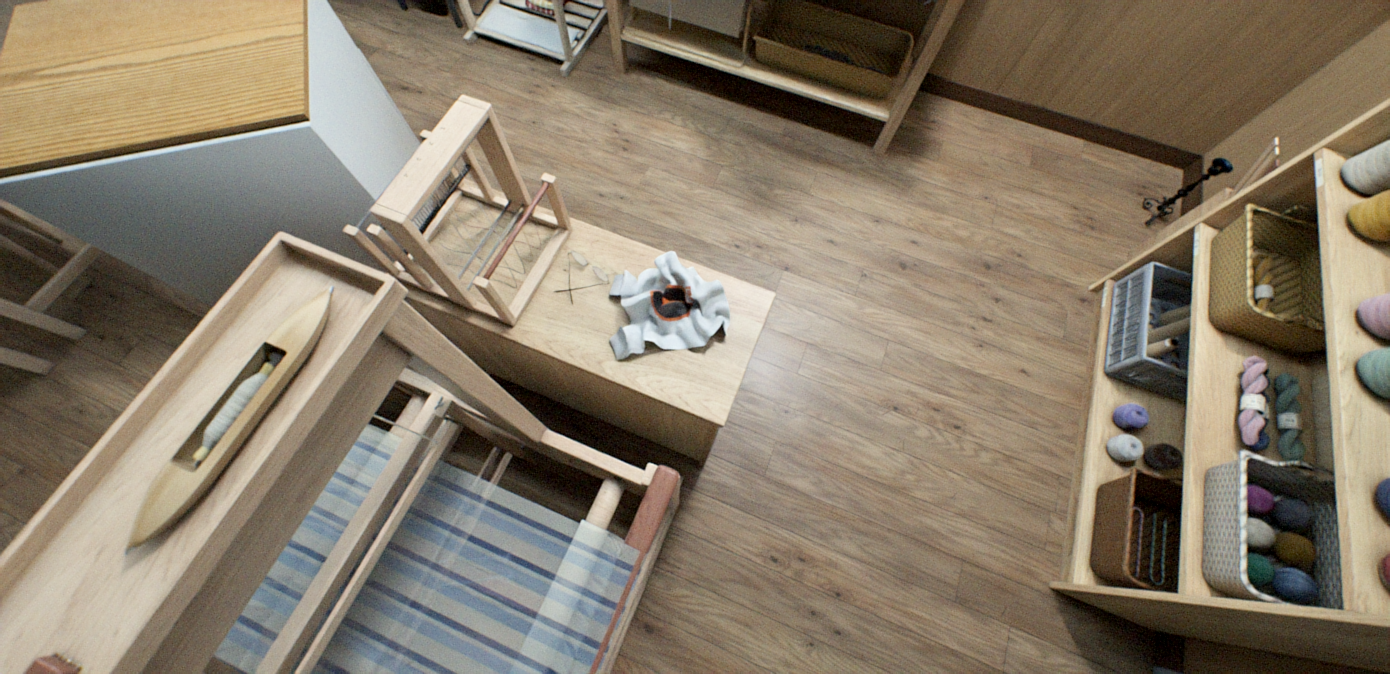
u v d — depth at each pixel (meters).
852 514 1.677
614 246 1.252
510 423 1.009
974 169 2.223
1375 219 1.138
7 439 1.721
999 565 1.626
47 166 1.207
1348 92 1.635
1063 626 1.564
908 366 1.875
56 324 1.782
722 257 2.035
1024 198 2.169
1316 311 1.419
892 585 1.599
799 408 1.808
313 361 0.510
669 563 1.612
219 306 0.506
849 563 1.621
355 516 0.877
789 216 2.114
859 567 1.617
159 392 0.481
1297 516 1.188
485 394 0.861
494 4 2.488
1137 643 1.551
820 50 2.167
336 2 2.550
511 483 1.695
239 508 0.446
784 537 1.647
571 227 1.255
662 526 1.337
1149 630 1.564
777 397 1.822
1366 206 1.154
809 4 2.131
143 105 1.260
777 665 1.513
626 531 1.645
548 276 1.218
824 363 1.873
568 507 1.670
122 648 0.396
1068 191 2.187
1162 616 1.364
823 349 1.894
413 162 0.900
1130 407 1.656
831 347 1.898
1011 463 1.748
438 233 1.257
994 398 1.834
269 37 1.354
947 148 2.265
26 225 1.890
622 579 0.913
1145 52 1.924
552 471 1.712
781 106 2.341
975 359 1.889
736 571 1.607
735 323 1.180
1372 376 1.017
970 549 1.643
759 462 1.735
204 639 0.513
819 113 2.329
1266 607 1.014
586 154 2.218
